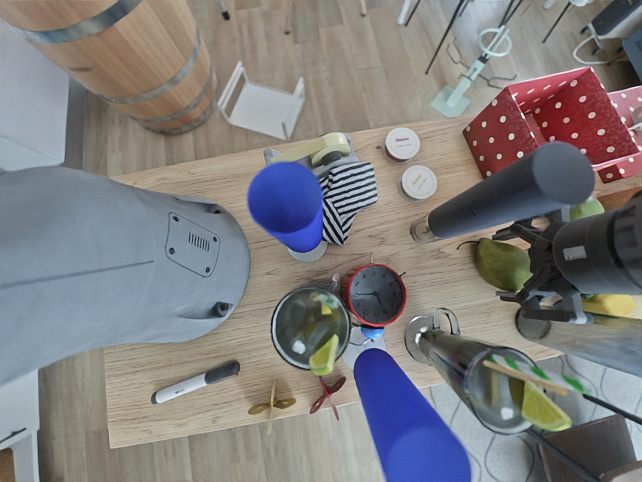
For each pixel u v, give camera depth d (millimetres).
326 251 349
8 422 839
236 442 1049
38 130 1023
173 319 238
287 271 344
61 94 1158
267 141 1308
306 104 1350
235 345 326
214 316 311
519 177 153
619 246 148
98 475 1018
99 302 147
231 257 303
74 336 139
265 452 1043
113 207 168
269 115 1332
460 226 235
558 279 219
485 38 1443
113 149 1299
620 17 1209
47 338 121
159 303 206
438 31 1449
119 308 165
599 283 174
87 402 1072
